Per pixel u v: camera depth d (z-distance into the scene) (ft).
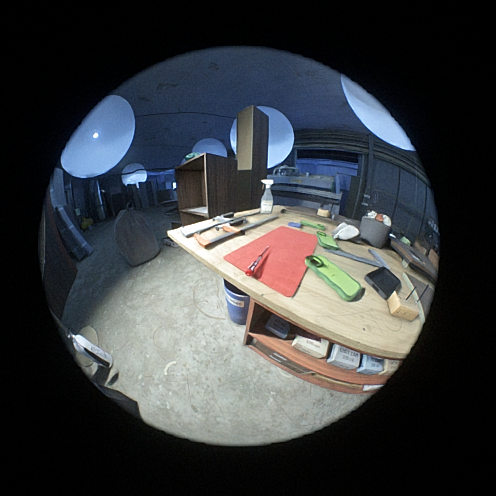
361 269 0.758
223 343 1.977
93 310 1.638
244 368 1.505
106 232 8.502
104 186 20.126
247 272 0.725
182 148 19.373
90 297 1.956
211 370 1.433
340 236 1.344
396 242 0.888
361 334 0.295
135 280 3.321
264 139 4.386
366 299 0.471
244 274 0.778
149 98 3.213
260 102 6.692
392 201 6.432
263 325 1.500
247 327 1.343
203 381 1.208
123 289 2.822
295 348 1.127
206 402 0.824
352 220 2.588
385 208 7.643
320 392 0.754
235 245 1.166
